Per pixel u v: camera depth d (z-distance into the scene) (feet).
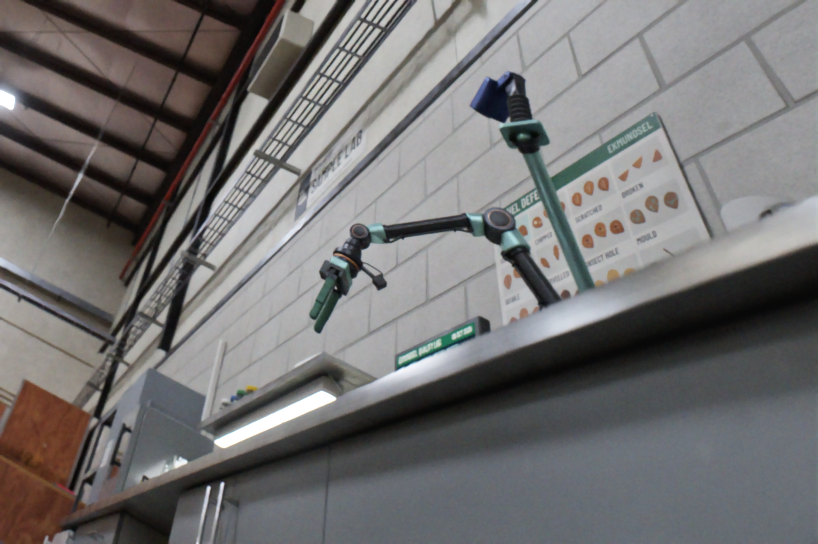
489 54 7.442
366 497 2.604
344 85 11.344
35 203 49.247
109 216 49.606
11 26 40.227
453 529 2.071
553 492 1.768
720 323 1.532
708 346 1.523
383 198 8.676
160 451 10.312
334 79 11.344
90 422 28.408
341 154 11.195
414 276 6.979
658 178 4.341
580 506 1.674
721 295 1.472
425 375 2.345
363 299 7.965
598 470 1.665
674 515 1.446
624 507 1.562
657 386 1.603
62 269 45.938
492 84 3.555
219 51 34.938
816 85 3.617
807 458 1.251
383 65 11.033
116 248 48.046
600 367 1.782
